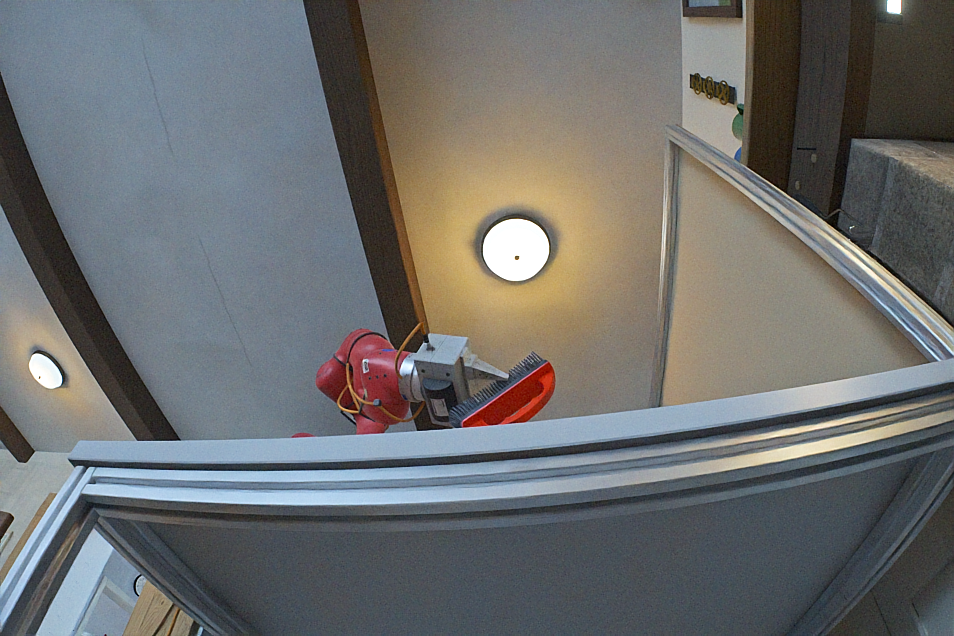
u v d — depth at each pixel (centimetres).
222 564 49.8
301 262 211.1
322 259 210.2
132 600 380.3
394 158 184.2
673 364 143.3
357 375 84.8
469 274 212.8
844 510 41.6
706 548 44.3
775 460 31.2
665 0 145.7
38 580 30.0
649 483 32.1
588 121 173.5
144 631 180.0
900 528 39.3
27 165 175.8
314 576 49.3
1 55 147.2
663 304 140.9
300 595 52.8
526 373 69.2
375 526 35.7
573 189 189.4
